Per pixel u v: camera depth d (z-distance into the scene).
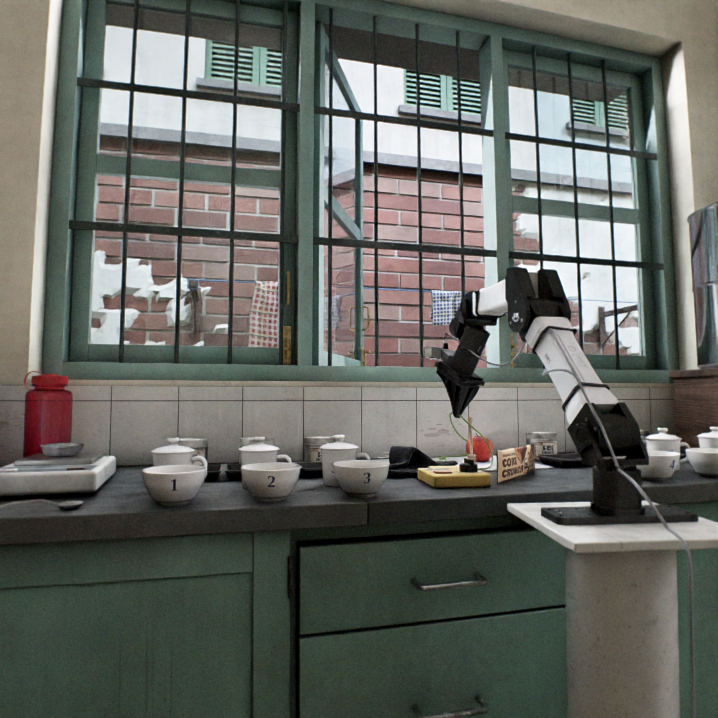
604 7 1.674
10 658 0.700
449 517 0.836
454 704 0.846
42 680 0.707
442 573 0.858
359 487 0.832
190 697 0.752
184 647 0.755
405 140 5.183
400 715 0.824
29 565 0.709
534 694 0.882
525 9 1.612
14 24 1.240
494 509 0.856
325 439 1.197
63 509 0.744
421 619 0.843
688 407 1.488
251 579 0.785
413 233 2.868
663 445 1.123
